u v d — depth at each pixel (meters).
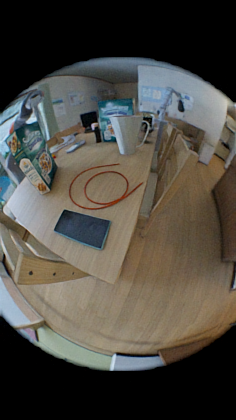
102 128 0.443
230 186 0.757
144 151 0.441
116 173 0.347
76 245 0.223
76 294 0.686
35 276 0.153
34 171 0.226
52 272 0.224
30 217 0.270
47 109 0.632
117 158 0.405
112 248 0.218
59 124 1.218
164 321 0.491
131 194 0.294
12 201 0.336
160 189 1.288
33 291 0.602
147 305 0.626
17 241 0.252
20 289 0.545
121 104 0.286
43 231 0.242
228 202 0.808
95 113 1.743
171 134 0.484
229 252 0.605
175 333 0.343
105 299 0.677
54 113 0.837
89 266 0.198
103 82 1.025
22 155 0.154
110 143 0.515
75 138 0.696
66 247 0.219
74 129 0.832
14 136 0.083
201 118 0.928
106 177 0.338
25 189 0.367
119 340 0.379
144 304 0.635
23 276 0.112
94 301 0.661
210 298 0.497
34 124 0.151
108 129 0.446
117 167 0.367
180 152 0.324
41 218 0.265
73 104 1.097
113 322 0.534
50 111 0.726
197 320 0.370
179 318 0.472
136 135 0.331
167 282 0.729
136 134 0.325
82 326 0.471
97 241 0.218
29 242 0.410
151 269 0.812
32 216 0.272
